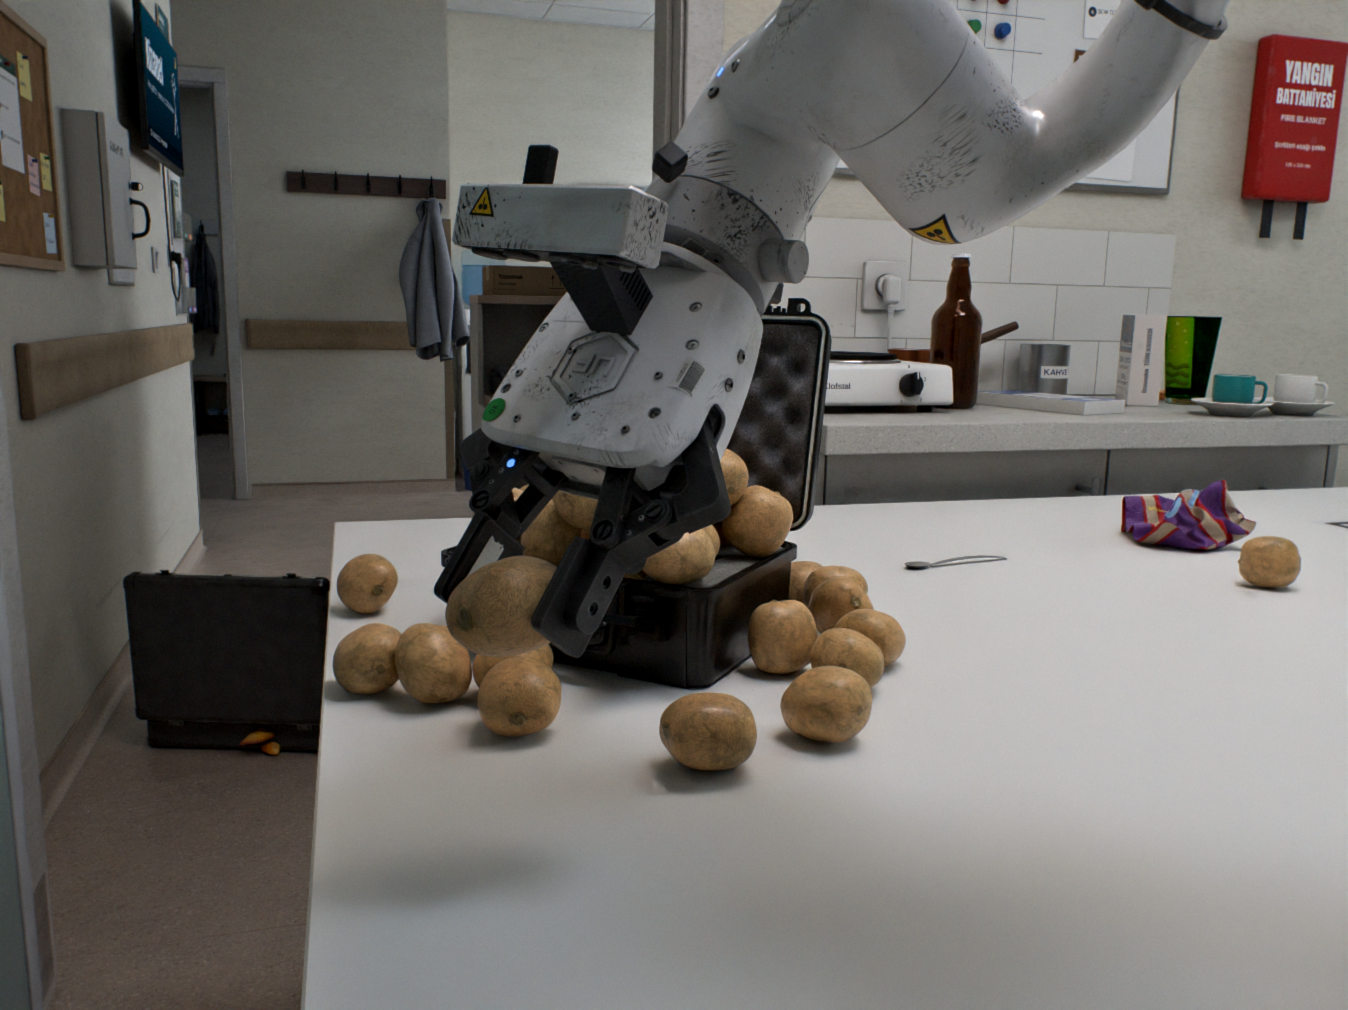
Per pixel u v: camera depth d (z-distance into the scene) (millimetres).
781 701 615
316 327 5663
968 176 462
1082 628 847
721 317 446
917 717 652
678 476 467
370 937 414
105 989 1646
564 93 6604
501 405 467
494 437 463
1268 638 830
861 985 391
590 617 423
